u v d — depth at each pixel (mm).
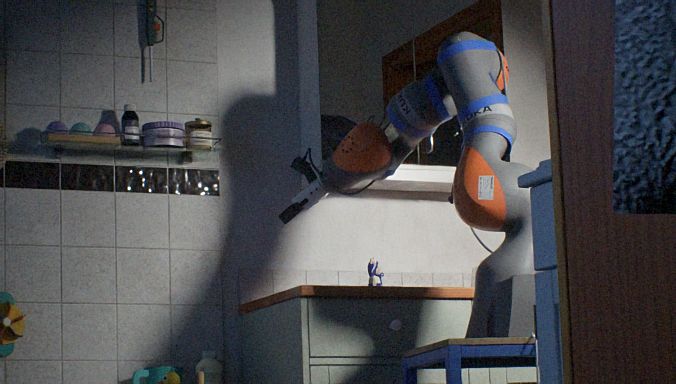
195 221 4522
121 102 4498
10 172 4338
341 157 4384
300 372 4110
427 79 4290
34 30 4435
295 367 4142
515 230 3965
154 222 4474
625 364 553
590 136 577
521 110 5019
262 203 4623
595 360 566
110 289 4390
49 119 4407
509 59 5035
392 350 4204
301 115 4703
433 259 4807
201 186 4547
